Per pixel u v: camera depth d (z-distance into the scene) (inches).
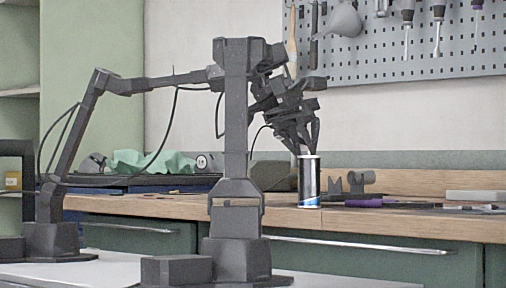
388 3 137.08
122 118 182.51
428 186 133.33
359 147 144.37
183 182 153.08
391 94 139.85
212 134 169.64
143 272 90.92
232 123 94.89
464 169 130.40
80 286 93.73
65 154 115.33
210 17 170.16
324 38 148.02
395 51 137.73
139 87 113.45
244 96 94.81
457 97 131.28
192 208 120.24
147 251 130.84
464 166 130.40
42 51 175.95
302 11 151.43
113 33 181.88
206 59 170.93
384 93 140.82
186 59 175.13
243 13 163.71
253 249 92.77
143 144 184.29
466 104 130.19
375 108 142.09
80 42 179.08
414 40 135.20
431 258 95.70
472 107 129.47
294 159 153.41
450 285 93.97
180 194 143.02
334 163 148.12
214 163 164.29
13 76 191.86
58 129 177.13
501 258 91.96
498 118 126.43
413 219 94.69
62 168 115.36
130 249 133.78
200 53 172.18
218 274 92.55
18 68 192.31
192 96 173.81
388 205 106.42
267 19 159.31
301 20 151.72
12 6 191.87
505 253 92.18
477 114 128.87
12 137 191.67
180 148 176.34
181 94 176.18
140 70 184.15
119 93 113.51
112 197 135.61
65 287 95.41
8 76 191.42
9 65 191.52
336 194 118.55
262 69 105.36
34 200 160.47
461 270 93.02
